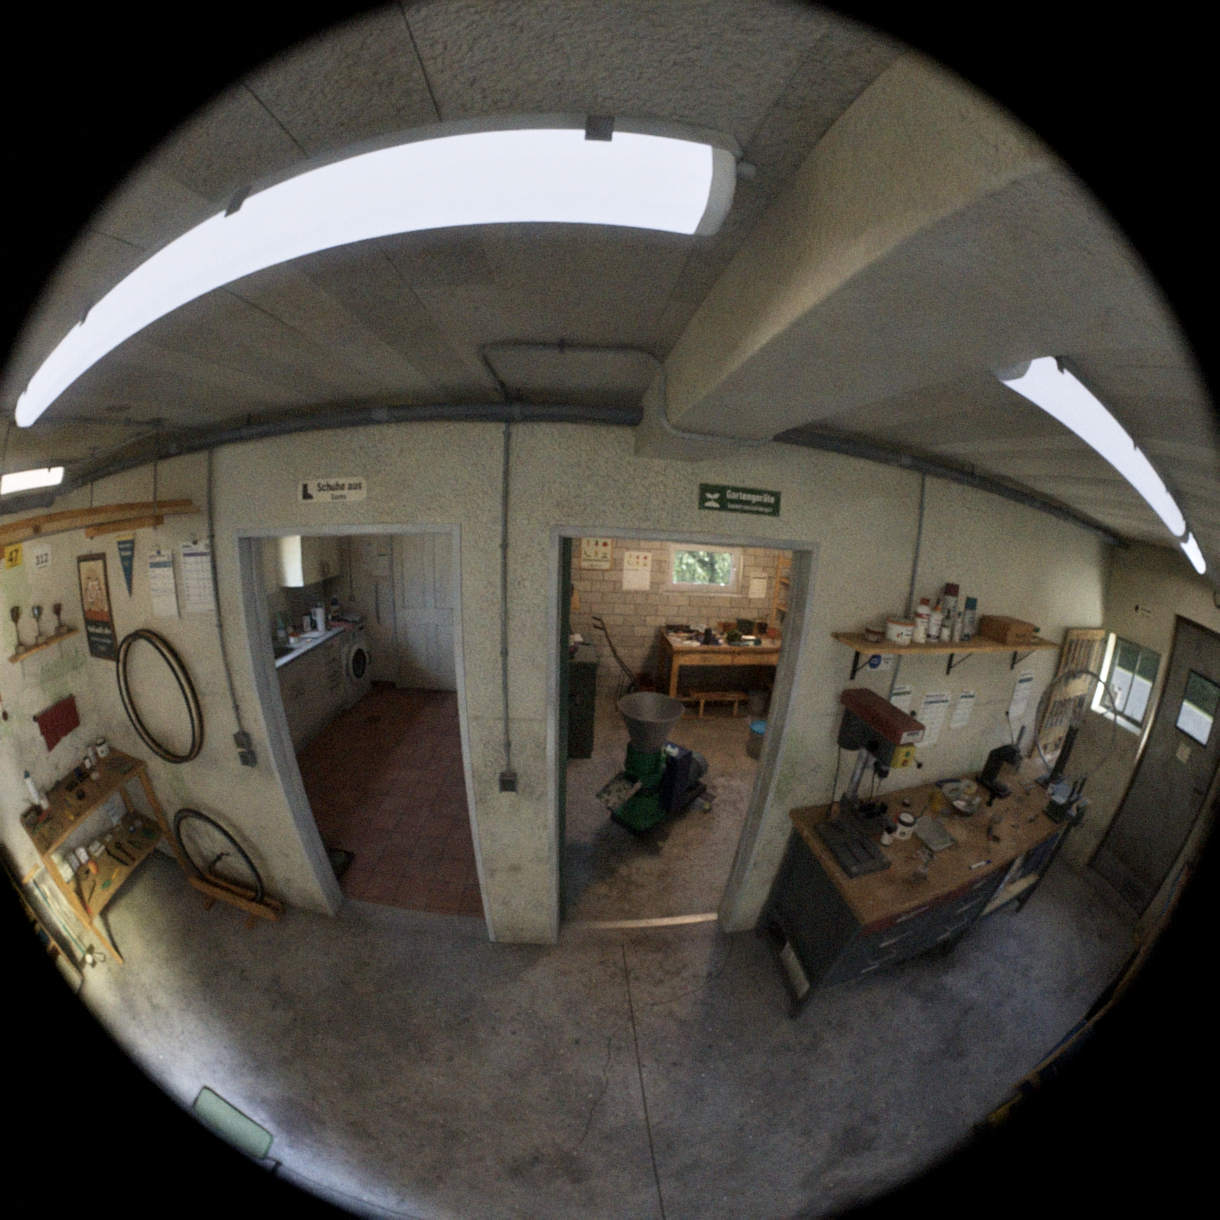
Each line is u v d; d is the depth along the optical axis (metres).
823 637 1.499
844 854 1.325
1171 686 0.987
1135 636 1.369
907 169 0.116
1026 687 1.684
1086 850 1.437
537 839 1.622
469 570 1.354
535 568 1.368
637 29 0.084
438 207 0.236
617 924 1.953
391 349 0.748
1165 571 1.043
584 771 3.447
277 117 0.092
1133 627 1.394
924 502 1.381
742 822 2.815
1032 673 1.667
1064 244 0.063
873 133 0.121
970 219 0.103
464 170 0.205
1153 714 1.126
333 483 1.242
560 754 1.699
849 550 1.427
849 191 0.179
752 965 1.647
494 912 1.721
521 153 0.200
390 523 1.301
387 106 0.143
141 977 0.630
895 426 1.050
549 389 1.116
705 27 0.072
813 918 1.412
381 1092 0.814
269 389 0.857
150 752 1.422
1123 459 0.378
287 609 3.733
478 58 0.110
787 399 0.545
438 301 0.563
